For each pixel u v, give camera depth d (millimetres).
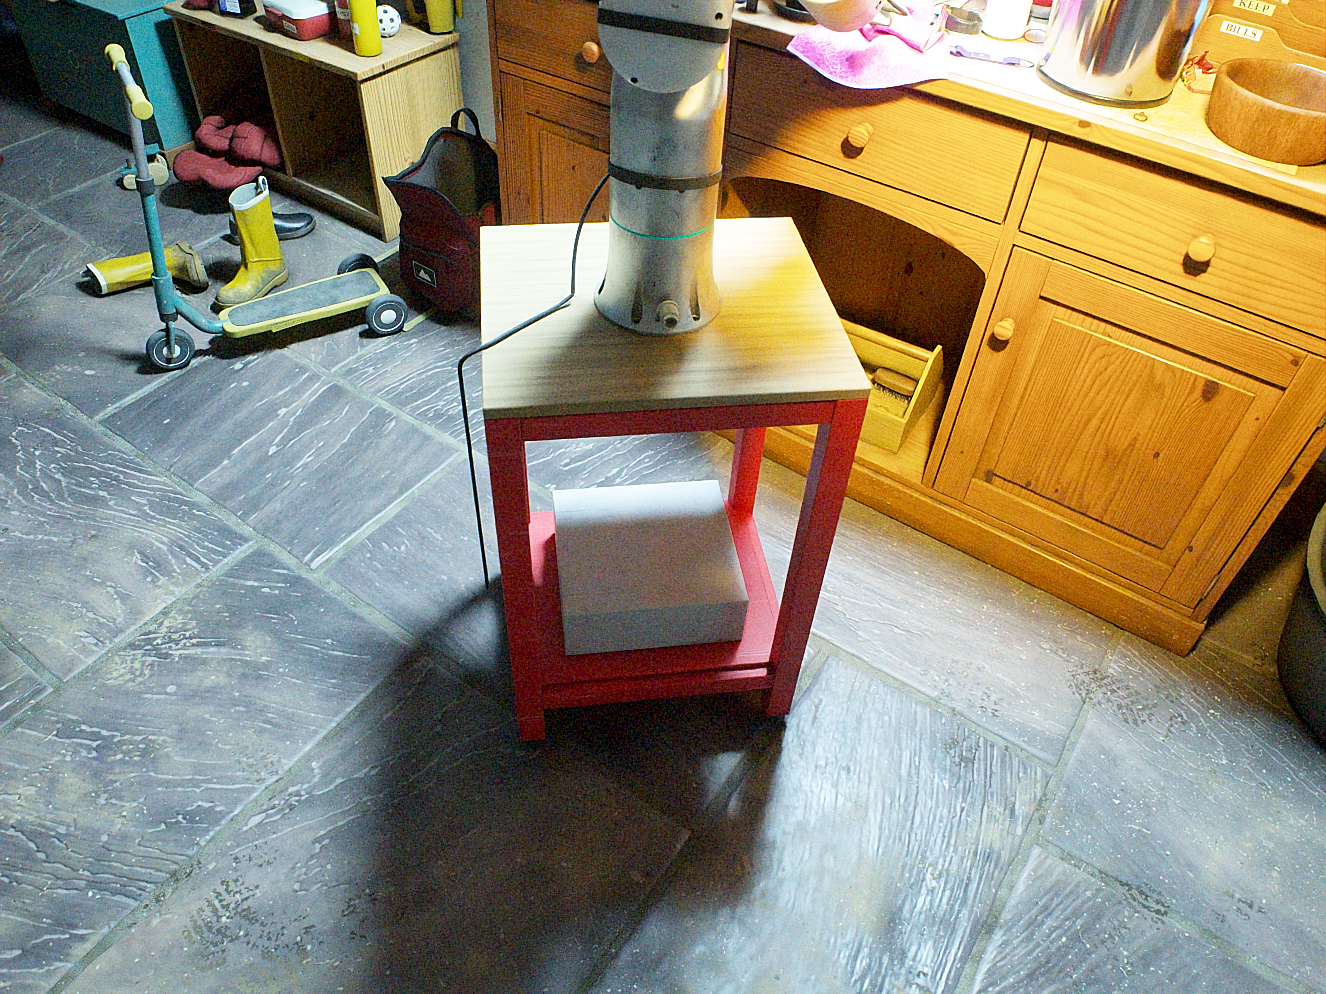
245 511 1865
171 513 1853
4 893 1318
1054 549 1755
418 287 2324
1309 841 1466
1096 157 1319
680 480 1981
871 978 1301
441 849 1403
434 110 2517
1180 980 1311
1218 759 1566
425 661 1639
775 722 1582
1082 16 1252
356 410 2093
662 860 1407
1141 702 1641
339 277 2306
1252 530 1505
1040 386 1583
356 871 1373
